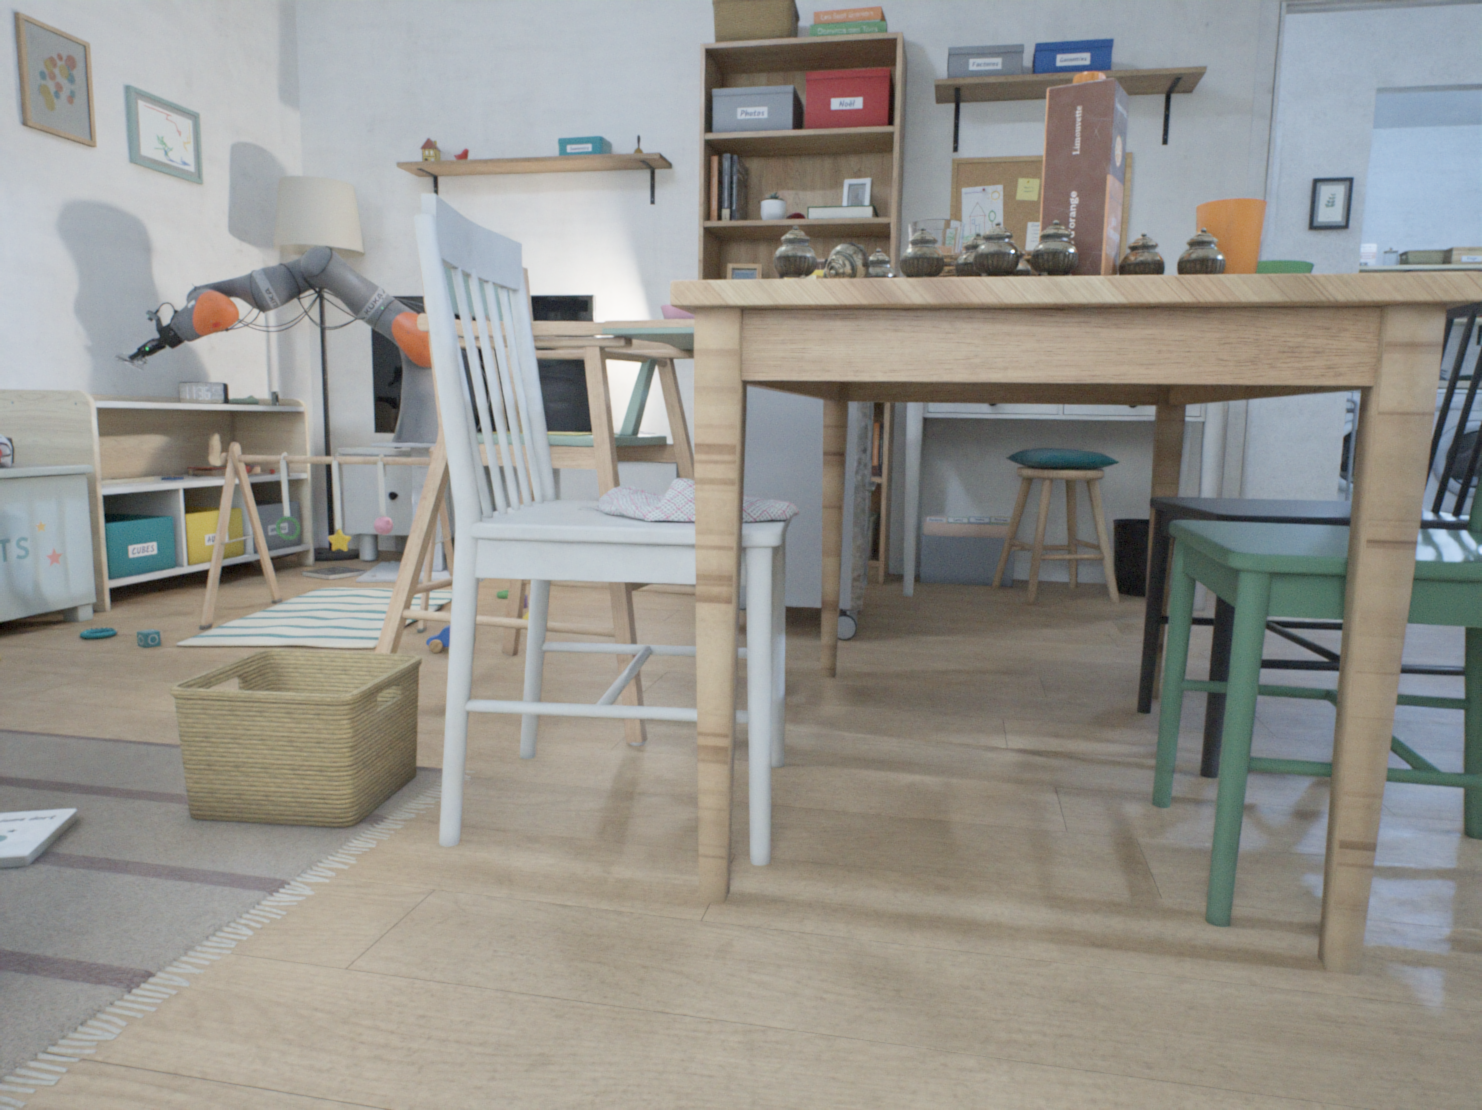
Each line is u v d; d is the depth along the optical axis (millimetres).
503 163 3957
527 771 1708
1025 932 1194
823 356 1146
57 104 3125
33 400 2941
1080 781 1705
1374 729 1071
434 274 1299
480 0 4058
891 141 3645
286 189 3892
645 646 1733
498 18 4053
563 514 1473
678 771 1720
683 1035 983
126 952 1105
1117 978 1098
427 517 2003
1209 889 1223
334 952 1124
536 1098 889
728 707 1213
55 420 2935
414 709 1632
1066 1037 990
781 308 1142
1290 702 2222
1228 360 1062
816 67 3778
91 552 2859
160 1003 1021
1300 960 1142
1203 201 3630
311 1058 938
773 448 2729
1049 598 3508
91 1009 999
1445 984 1097
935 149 3788
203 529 3393
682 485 1408
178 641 2627
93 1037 961
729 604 1194
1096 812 1569
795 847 1421
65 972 1064
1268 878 1349
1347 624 1090
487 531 1335
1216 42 3555
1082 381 1094
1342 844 1095
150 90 3493
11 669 2316
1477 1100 907
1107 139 1071
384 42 4161
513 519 1389
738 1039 978
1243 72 3550
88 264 3277
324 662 1664
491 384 1504
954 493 3941
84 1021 985
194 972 1077
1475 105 5911
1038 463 3371
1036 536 3398
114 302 3384
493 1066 931
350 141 4247
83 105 3217
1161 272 1117
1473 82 4522
